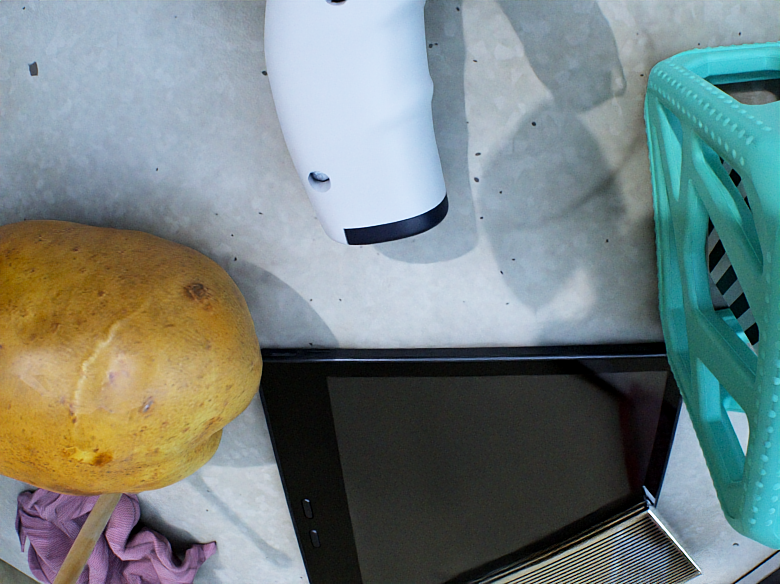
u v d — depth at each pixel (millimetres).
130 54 169
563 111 166
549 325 197
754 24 146
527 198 179
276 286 200
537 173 175
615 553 227
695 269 147
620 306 191
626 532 221
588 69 159
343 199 150
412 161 147
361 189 148
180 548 273
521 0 153
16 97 178
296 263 196
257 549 265
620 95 161
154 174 186
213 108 175
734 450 137
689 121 119
